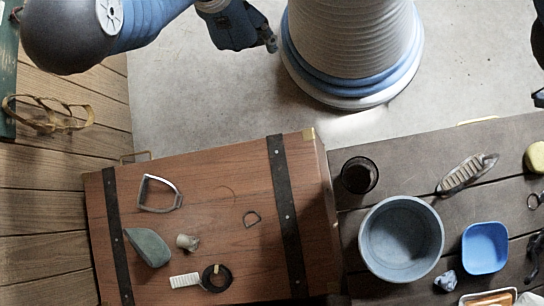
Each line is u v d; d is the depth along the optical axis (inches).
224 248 47.05
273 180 46.56
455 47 62.90
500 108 60.34
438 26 63.83
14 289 36.29
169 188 49.21
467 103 61.64
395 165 30.61
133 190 50.19
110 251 50.03
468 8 62.99
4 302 33.79
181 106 71.42
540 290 26.74
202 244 47.63
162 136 71.56
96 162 59.42
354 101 60.70
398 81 59.53
